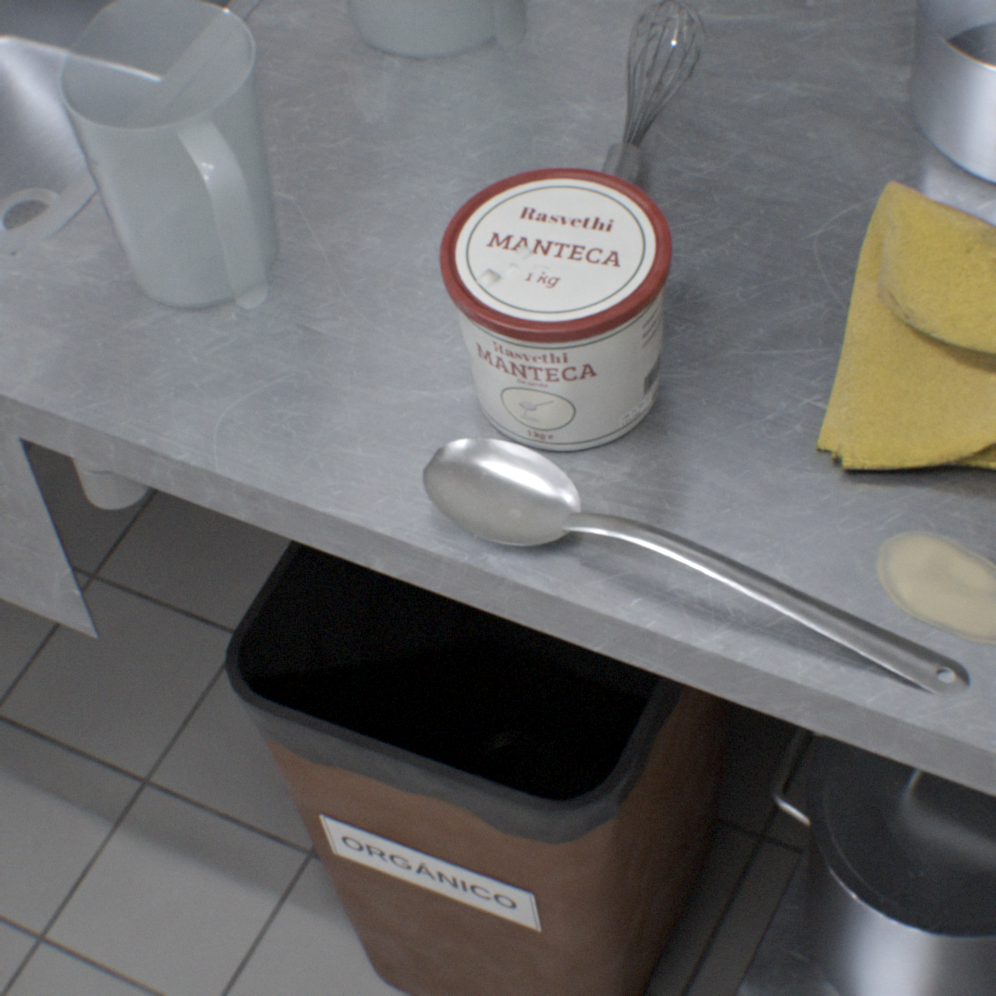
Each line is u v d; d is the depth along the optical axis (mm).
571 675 2057
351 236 1370
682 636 1154
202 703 2245
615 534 1170
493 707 2140
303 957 2048
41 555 1465
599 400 1208
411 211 1380
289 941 2060
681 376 1271
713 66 1445
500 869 1662
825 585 1167
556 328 1150
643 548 1194
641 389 1227
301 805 1743
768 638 1148
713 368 1273
